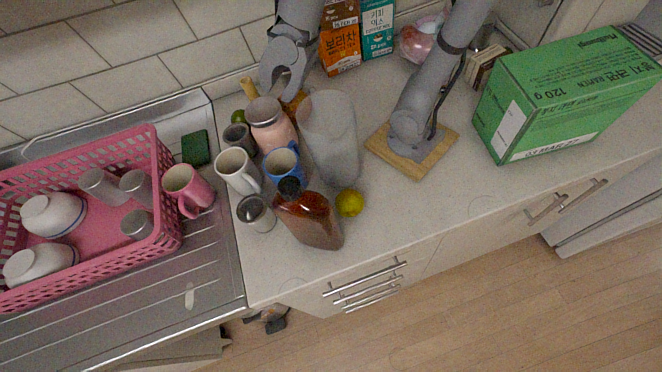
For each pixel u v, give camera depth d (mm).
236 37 669
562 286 1226
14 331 556
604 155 556
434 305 1257
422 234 533
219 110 754
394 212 560
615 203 911
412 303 1273
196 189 570
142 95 709
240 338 1301
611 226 953
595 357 1106
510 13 695
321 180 615
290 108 647
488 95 541
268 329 1261
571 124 495
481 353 1155
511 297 1231
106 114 720
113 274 569
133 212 551
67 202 630
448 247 833
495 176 566
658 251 1243
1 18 525
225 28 645
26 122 680
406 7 748
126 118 733
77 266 486
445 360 1160
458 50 384
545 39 633
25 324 559
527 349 1142
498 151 557
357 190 593
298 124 695
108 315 545
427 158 591
